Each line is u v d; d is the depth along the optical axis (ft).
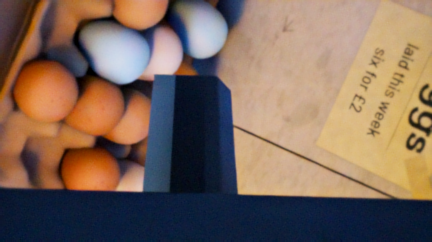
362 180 3.271
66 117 3.028
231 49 3.520
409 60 3.252
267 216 0.367
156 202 0.371
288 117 3.402
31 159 3.121
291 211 0.370
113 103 3.007
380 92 3.279
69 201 0.370
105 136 3.166
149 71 3.138
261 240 0.355
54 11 2.983
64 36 3.012
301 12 3.429
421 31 3.247
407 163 3.213
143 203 0.370
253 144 3.442
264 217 0.366
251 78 3.475
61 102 2.842
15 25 2.907
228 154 0.500
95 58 3.018
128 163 3.322
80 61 2.975
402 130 3.234
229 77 3.510
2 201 0.368
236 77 3.499
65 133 3.120
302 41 3.415
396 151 3.233
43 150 3.142
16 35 2.923
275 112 3.424
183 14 3.269
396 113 3.248
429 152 3.190
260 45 3.476
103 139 3.252
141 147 3.393
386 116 3.261
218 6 3.561
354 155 3.289
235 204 0.372
